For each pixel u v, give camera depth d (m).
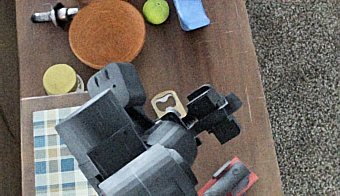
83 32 1.146
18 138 1.689
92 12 1.147
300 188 1.831
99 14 1.153
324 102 1.926
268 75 1.962
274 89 1.948
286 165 1.857
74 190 0.944
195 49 1.150
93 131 0.627
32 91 1.138
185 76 1.132
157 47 1.156
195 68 1.137
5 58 1.692
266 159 1.071
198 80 1.128
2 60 1.647
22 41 1.175
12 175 1.595
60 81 1.089
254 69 1.130
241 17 1.169
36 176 0.955
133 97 0.694
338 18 2.018
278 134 1.898
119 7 1.145
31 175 0.961
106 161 0.621
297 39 2.000
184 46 1.154
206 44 1.153
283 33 2.010
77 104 0.999
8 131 1.620
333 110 1.915
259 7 2.053
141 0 1.192
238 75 1.128
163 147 0.586
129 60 1.094
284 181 1.841
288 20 2.030
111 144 0.623
